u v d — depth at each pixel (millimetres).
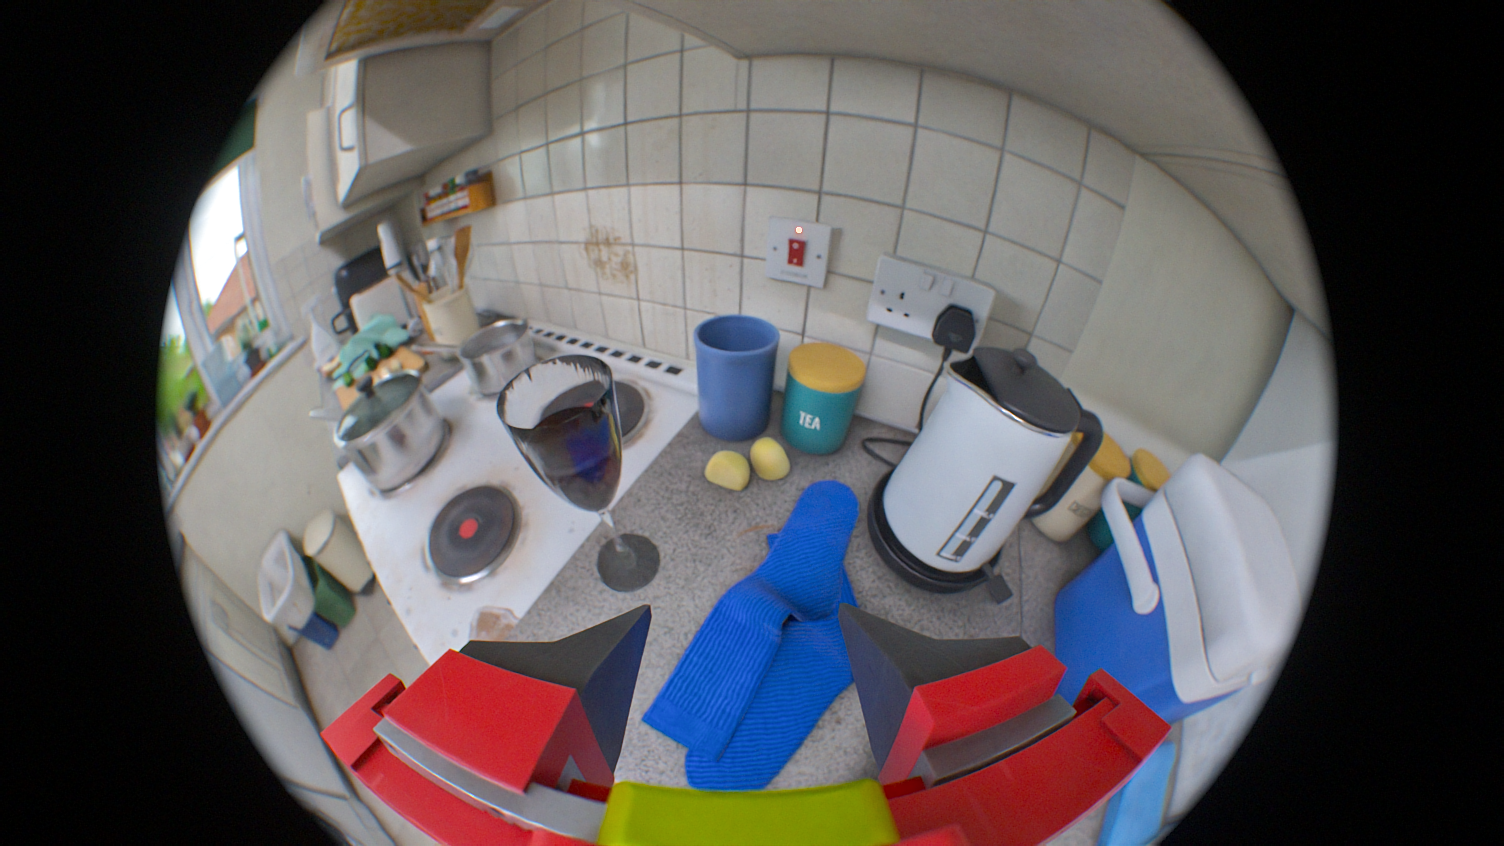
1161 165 116
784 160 359
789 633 275
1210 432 215
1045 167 227
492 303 820
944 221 325
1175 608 97
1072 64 83
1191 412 234
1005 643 61
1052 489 290
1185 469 136
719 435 474
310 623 468
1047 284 301
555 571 332
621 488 430
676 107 354
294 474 611
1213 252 119
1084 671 171
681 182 429
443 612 262
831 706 232
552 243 594
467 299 611
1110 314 269
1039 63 109
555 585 303
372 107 187
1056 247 271
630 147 415
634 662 88
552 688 51
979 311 338
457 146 463
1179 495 136
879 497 392
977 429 236
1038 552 336
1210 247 120
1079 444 253
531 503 398
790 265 434
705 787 172
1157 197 151
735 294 507
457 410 529
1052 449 204
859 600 312
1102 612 188
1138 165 147
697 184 421
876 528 353
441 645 233
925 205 324
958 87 219
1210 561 78
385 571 273
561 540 363
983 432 231
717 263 487
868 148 311
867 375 493
